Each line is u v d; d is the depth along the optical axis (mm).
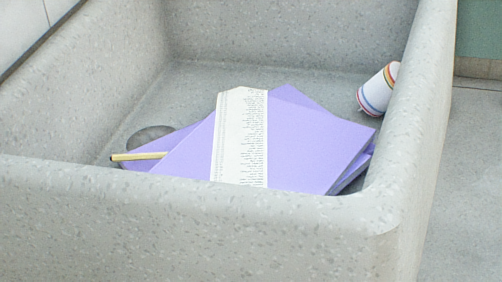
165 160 758
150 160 805
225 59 965
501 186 1451
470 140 1575
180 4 931
